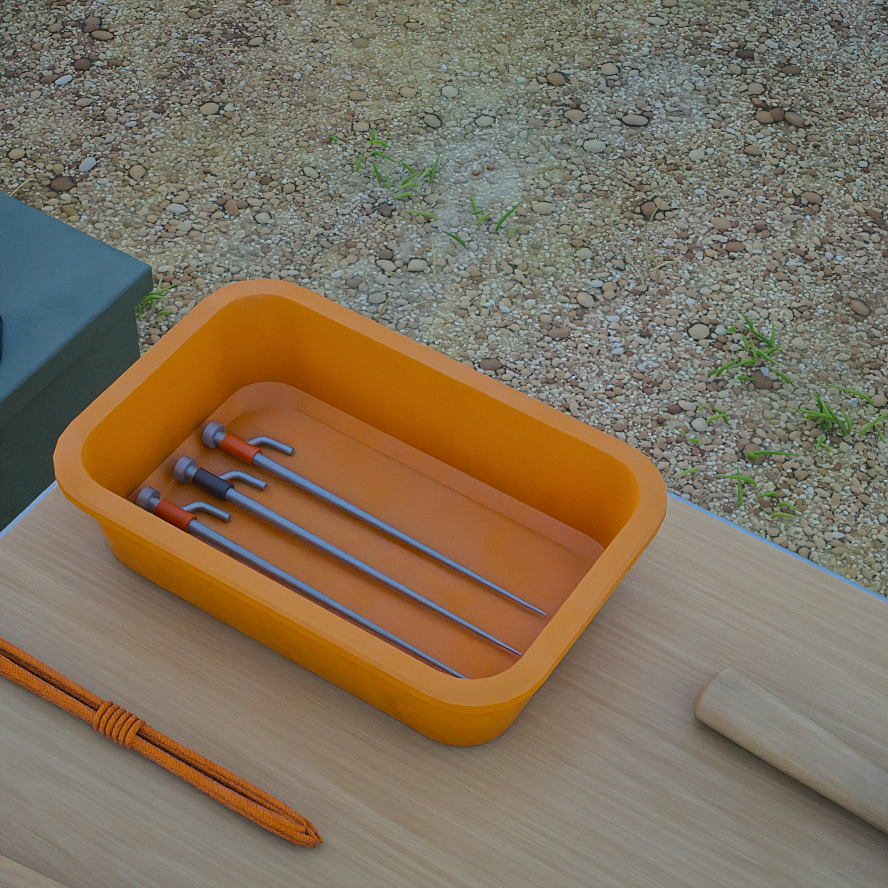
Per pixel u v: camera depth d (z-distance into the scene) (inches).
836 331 92.46
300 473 48.27
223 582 42.40
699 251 95.80
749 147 101.06
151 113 101.42
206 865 41.31
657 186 98.86
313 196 97.59
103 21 106.38
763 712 42.89
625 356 90.97
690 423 88.34
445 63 104.87
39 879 39.67
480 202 97.67
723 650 45.35
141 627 45.29
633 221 97.08
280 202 97.23
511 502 47.54
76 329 52.69
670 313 92.92
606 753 43.42
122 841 41.63
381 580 45.87
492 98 103.05
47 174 98.08
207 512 47.25
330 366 48.55
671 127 101.93
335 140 100.37
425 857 41.59
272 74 103.82
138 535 43.18
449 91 103.33
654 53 105.98
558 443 45.69
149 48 104.96
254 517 47.32
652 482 44.52
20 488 55.11
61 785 42.48
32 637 45.01
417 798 42.53
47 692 43.52
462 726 42.32
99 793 42.38
